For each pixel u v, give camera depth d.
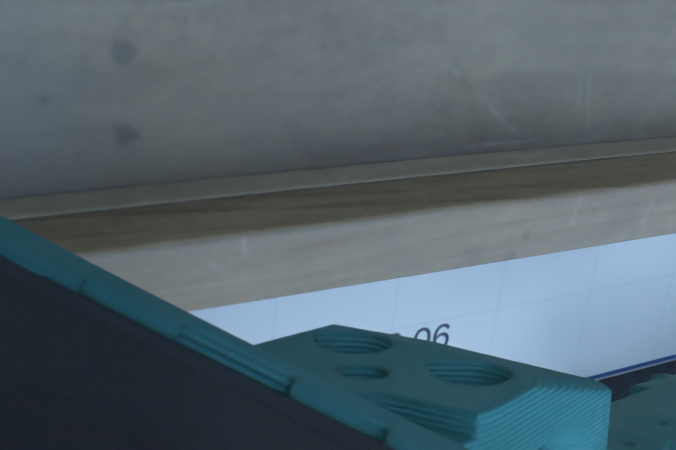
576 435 0.085
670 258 0.410
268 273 0.277
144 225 0.262
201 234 0.264
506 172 0.339
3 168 0.257
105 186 0.276
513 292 0.366
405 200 0.306
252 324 0.306
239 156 0.298
